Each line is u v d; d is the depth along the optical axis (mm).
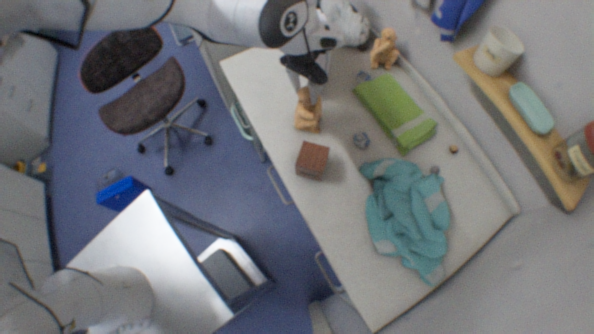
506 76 438
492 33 404
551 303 212
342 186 629
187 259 525
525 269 327
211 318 476
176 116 1620
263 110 717
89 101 1900
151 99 1233
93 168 1633
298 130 690
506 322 249
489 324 274
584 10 240
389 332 470
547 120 382
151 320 467
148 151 1678
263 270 1381
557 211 399
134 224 554
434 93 701
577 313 166
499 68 403
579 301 177
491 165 609
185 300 490
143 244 535
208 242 1441
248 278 1227
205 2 318
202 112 1794
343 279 544
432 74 693
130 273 475
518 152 516
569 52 298
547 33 321
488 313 300
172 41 2141
